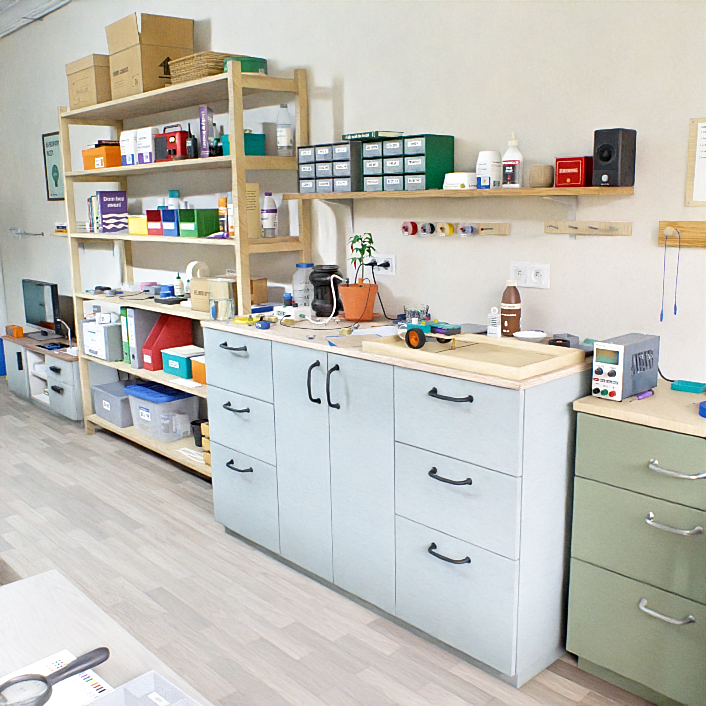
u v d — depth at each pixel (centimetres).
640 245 226.5
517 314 254.5
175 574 285.8
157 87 361.0
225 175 378.0
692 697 192.5
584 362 214.7
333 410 250.1
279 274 357.5
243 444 293.1
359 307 290.2
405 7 278.8
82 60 398.9
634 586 200.5
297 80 321.5
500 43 251.5
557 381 205.0
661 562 193.7
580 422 205.5
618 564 203.1
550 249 249.5
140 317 400.7
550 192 223.6
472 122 264.7
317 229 333.7
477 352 226.6
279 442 275.3
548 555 214.2
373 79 296.0
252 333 276.2
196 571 287.9
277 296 361.2
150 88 358.9
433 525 224.0
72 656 104.8
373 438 237.7
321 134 322.7
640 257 227.1
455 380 209.5
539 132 245.9
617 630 206.3
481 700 210.3
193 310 358.8
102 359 429.2
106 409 443.5
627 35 219.5
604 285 237.2
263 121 349.4
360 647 237.0
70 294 542.2
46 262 566.8
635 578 199.9
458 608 221.5
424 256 290.4
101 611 116.7
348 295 289.6
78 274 442.3
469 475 210.8
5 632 111.0
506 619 208.6
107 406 441.4
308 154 306.1
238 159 306.4
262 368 276.2
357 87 303.0
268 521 288.4
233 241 315.6
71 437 455.7
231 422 297.1
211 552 303.6
